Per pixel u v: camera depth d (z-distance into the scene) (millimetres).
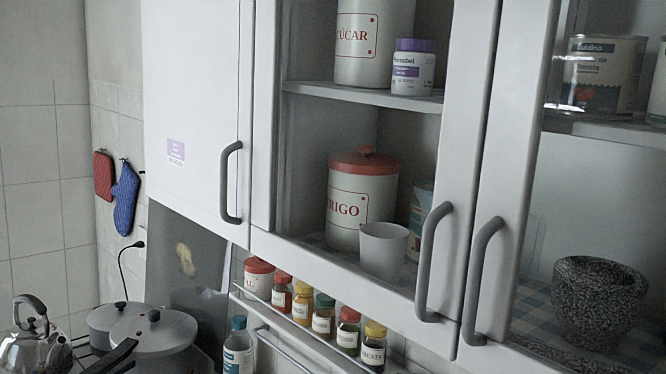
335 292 721
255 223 845
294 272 784
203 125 927
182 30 940
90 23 2055
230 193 888
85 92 2150
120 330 1390
